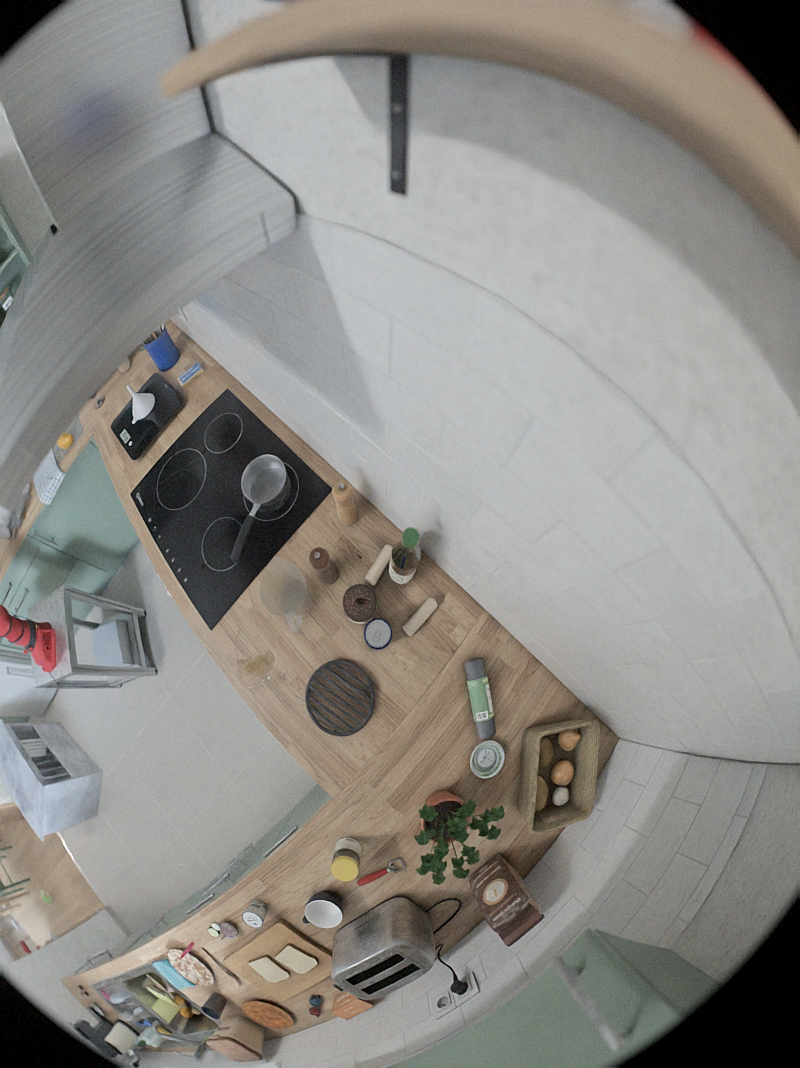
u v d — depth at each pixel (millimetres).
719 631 216
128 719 1488
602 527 313
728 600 191
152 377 1127
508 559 542
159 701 1541
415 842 614
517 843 585
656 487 222
